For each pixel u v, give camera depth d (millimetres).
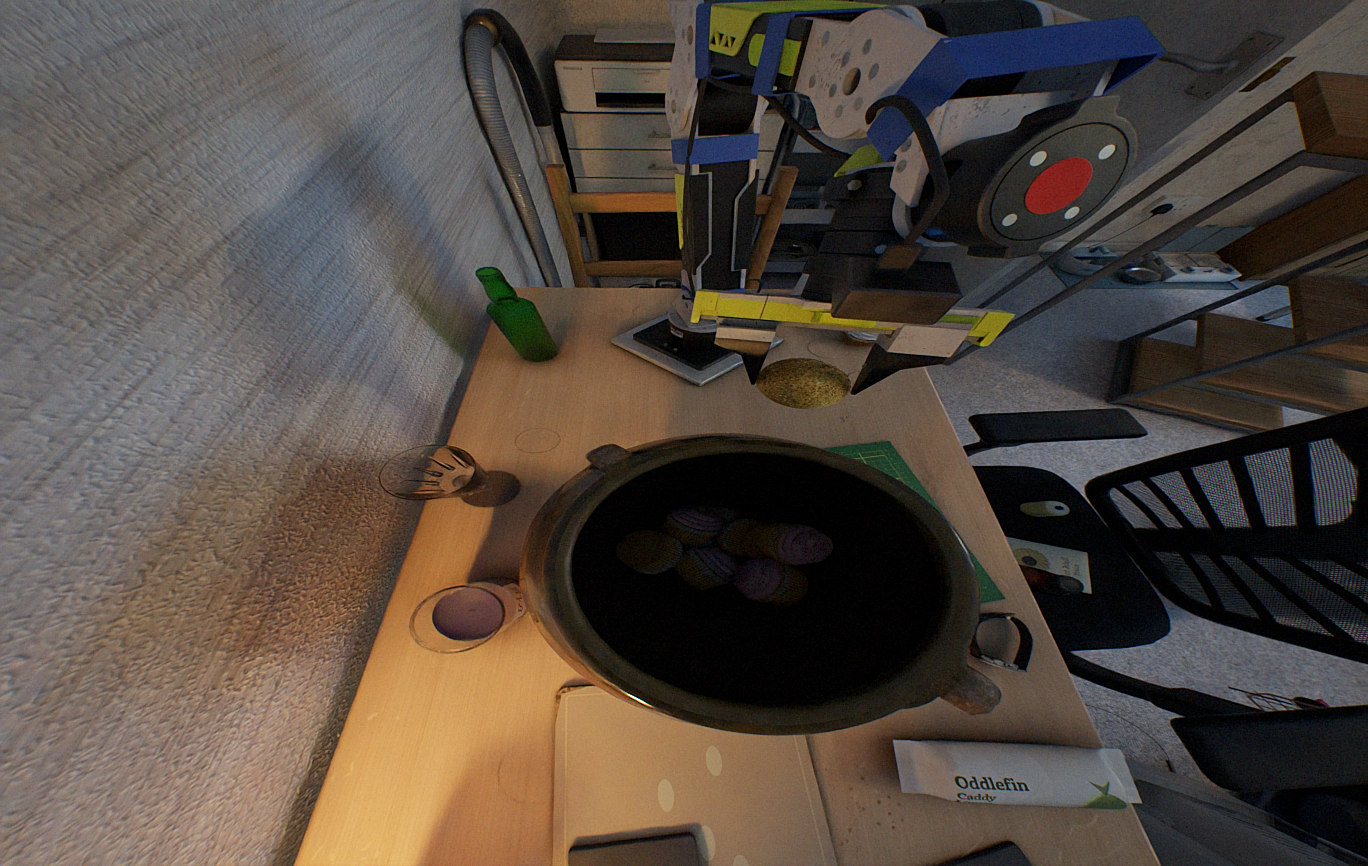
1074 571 719
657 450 262
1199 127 818
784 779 367
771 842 344
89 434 227
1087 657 1011
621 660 196
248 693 320
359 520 437
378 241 456
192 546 279
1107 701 960
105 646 236
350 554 425
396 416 495
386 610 448
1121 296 1801
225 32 292
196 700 283
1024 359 1581
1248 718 449
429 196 554
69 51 216
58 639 217
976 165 157
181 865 277
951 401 1462
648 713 394
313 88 367
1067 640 666
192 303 275
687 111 328
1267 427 1338
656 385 630
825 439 576
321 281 380
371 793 362
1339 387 1213
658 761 373
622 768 370
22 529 204
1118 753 364
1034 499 796
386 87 463
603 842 343
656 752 377
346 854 341
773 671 313
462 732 387
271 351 333
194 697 282
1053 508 729
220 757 300
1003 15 159
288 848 359
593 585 383
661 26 1121
